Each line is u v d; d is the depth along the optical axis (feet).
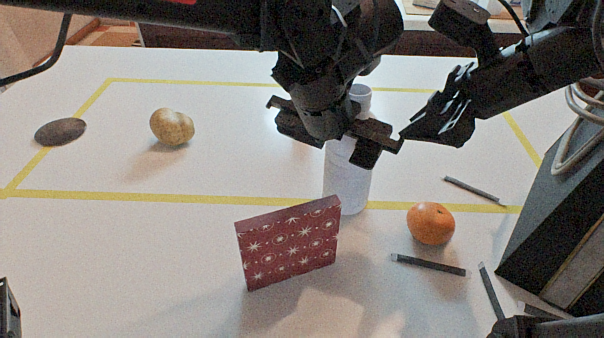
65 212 1.826
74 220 1.789
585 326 0.742
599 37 0.745
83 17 9.747
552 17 0.916
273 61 3.170
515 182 2.070
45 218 1.794
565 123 2.539
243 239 1.275
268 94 2.744
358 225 1.806
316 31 0.853
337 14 0.897
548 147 2.325
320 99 1.053
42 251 1.650
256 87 2.820
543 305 1.507
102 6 0.623
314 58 0.897
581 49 0.937
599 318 0.711
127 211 1.840
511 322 1.002
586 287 1.390
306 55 0.878
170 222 1.793
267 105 1.425
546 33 1.002
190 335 1.382
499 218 1.862
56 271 1.575
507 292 1.548
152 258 1.635
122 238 1.714
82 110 2.521
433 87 2.885
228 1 0.737
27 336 1.366
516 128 2.477
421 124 1.329
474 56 3.725
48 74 2.901
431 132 1.321
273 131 2.388
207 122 2.448
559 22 0.889
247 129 2.398
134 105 2.586
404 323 1.436
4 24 6.206
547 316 1.449
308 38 0.852
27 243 1.681
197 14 0.718
